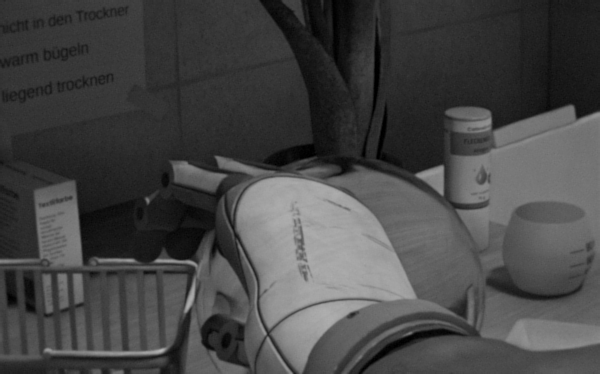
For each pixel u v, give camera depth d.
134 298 0.962
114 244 1.074
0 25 1.056
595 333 0.840
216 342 0.551
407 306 0.405
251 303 0.443
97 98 1.138
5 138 0.974
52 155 1.121
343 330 0.402
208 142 1.238
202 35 1.205
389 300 0.443
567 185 1.356
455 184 1.016
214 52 1.219
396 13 1.375
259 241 0.457
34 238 0.914
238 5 1.226
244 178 0.489
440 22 1.426
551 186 1.337
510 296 0.946
